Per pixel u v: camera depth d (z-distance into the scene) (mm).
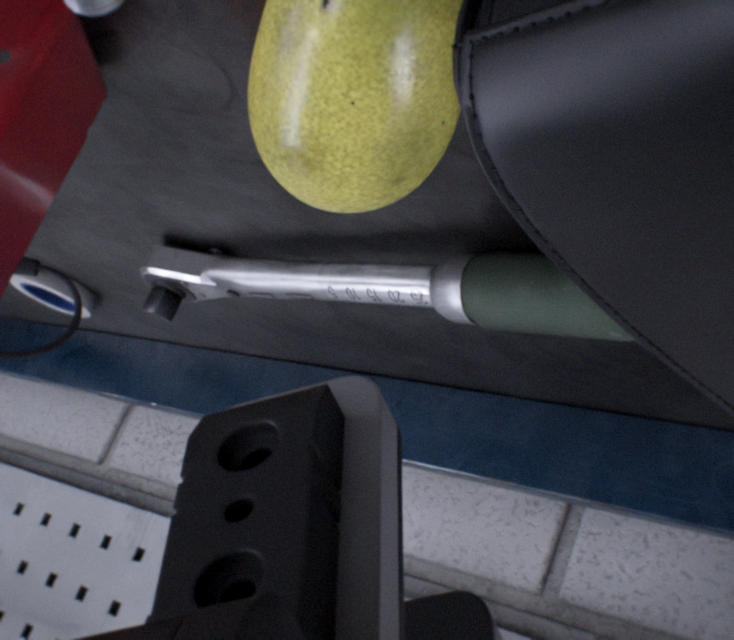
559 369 511
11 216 343
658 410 512
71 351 842
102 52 376
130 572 712
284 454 99
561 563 568
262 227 481
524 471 553
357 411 111
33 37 323
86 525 761
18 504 821
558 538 574
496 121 136
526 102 132
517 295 380
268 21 238
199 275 522
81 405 873
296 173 251
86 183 515
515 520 591
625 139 127
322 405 104
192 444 105
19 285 730
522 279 380
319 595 89
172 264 534
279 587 86
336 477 102
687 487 498
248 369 713
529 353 505
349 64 226
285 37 232
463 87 138
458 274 402
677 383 469
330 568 93
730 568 511
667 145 124
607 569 547
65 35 333
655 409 513
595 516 565
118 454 816
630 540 547
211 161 432
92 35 367
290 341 648
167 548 95
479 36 136
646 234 141
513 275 383
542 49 128
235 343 705
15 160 332
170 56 360
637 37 119
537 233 150
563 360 497
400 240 435
